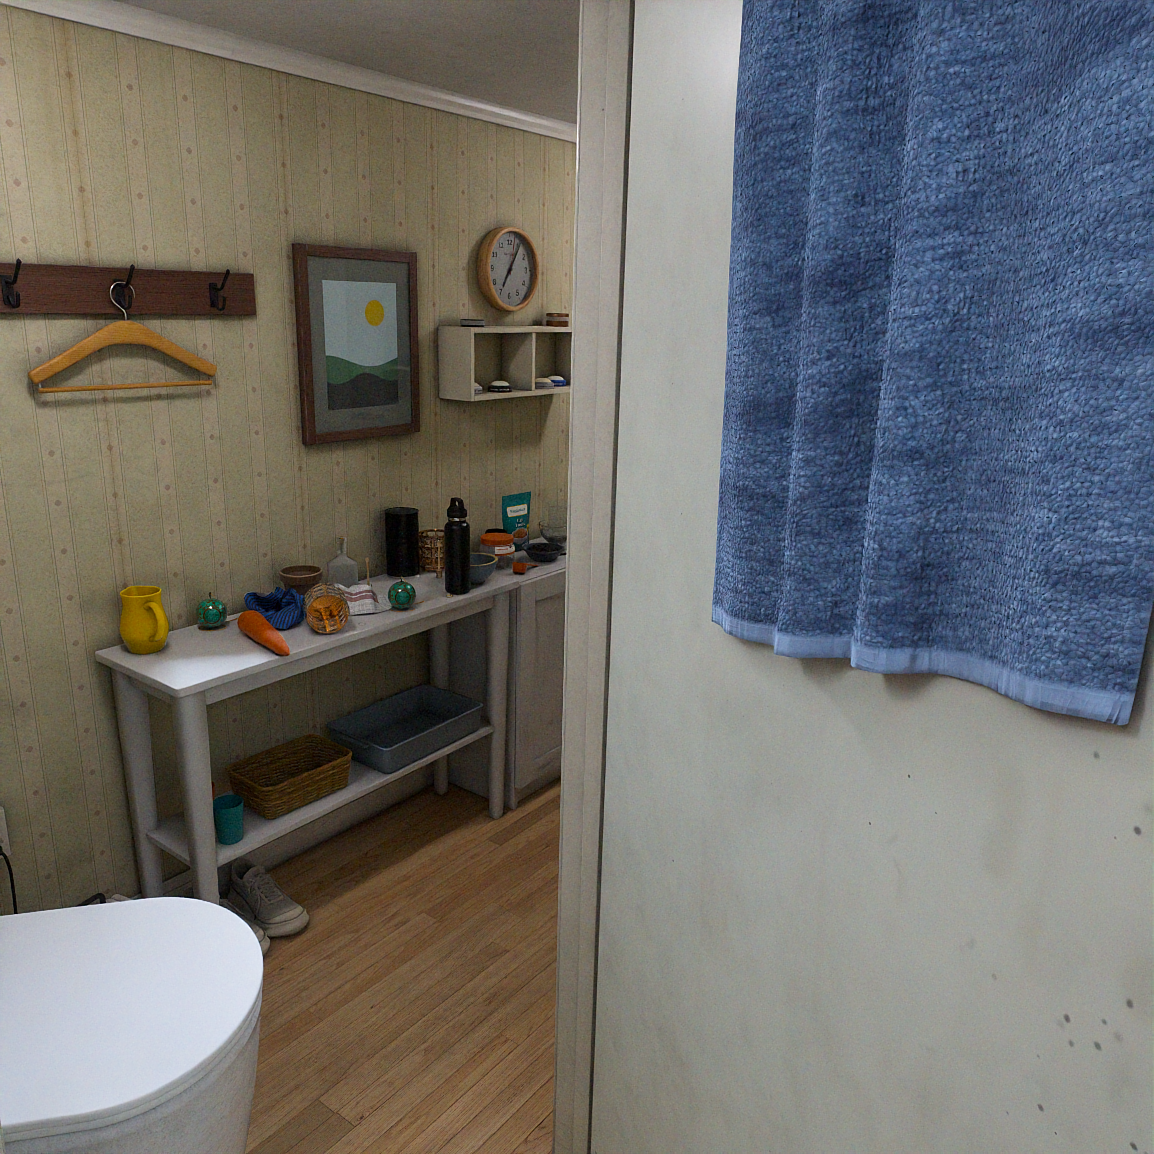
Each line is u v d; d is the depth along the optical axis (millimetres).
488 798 3220
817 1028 993
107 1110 1247
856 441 834
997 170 681
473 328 2859
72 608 2190
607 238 1313
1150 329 571
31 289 1978
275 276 2449
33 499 2077
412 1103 1997
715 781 1155
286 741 2764
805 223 891
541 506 3513
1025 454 663
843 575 862
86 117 2017
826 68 784
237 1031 1394
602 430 1385
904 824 840
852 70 770
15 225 1948
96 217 2071
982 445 716
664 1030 1353
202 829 2184
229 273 2253
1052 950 699
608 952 1532
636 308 1253
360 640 2481
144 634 2197
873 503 770
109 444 2187
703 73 1052
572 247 3376
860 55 767
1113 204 584
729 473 1031
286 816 2448
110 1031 1377
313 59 2390
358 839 2959
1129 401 586
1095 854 658
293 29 2170
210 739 2555
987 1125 775
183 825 2393
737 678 1087
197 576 2432
